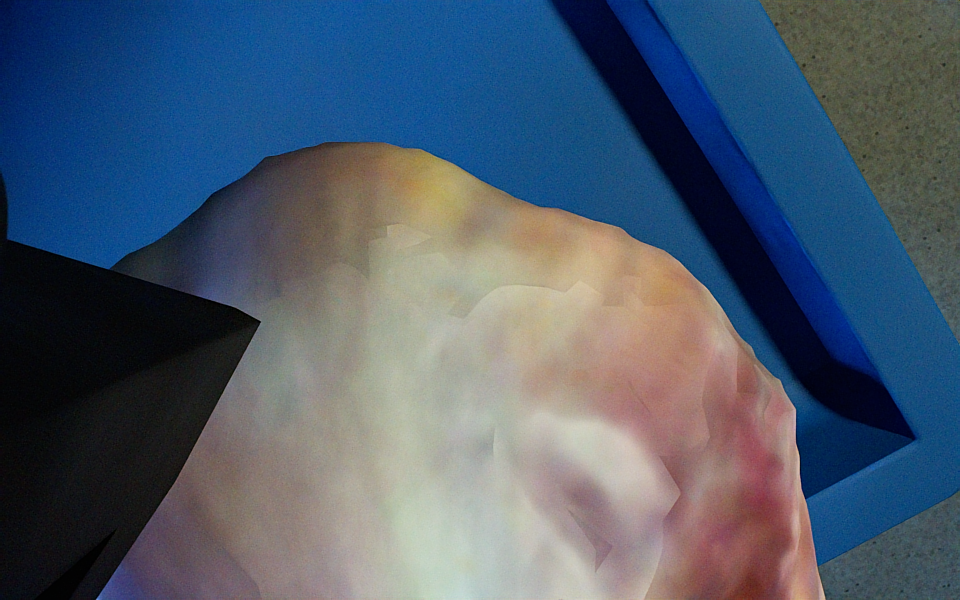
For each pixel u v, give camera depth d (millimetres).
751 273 267
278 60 250
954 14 1083
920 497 260
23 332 51
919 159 1126
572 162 258
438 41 249
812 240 240
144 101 252
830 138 234
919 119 1114
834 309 267
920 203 1140
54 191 258
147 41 248
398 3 247
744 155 254
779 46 228
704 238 264
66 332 56
